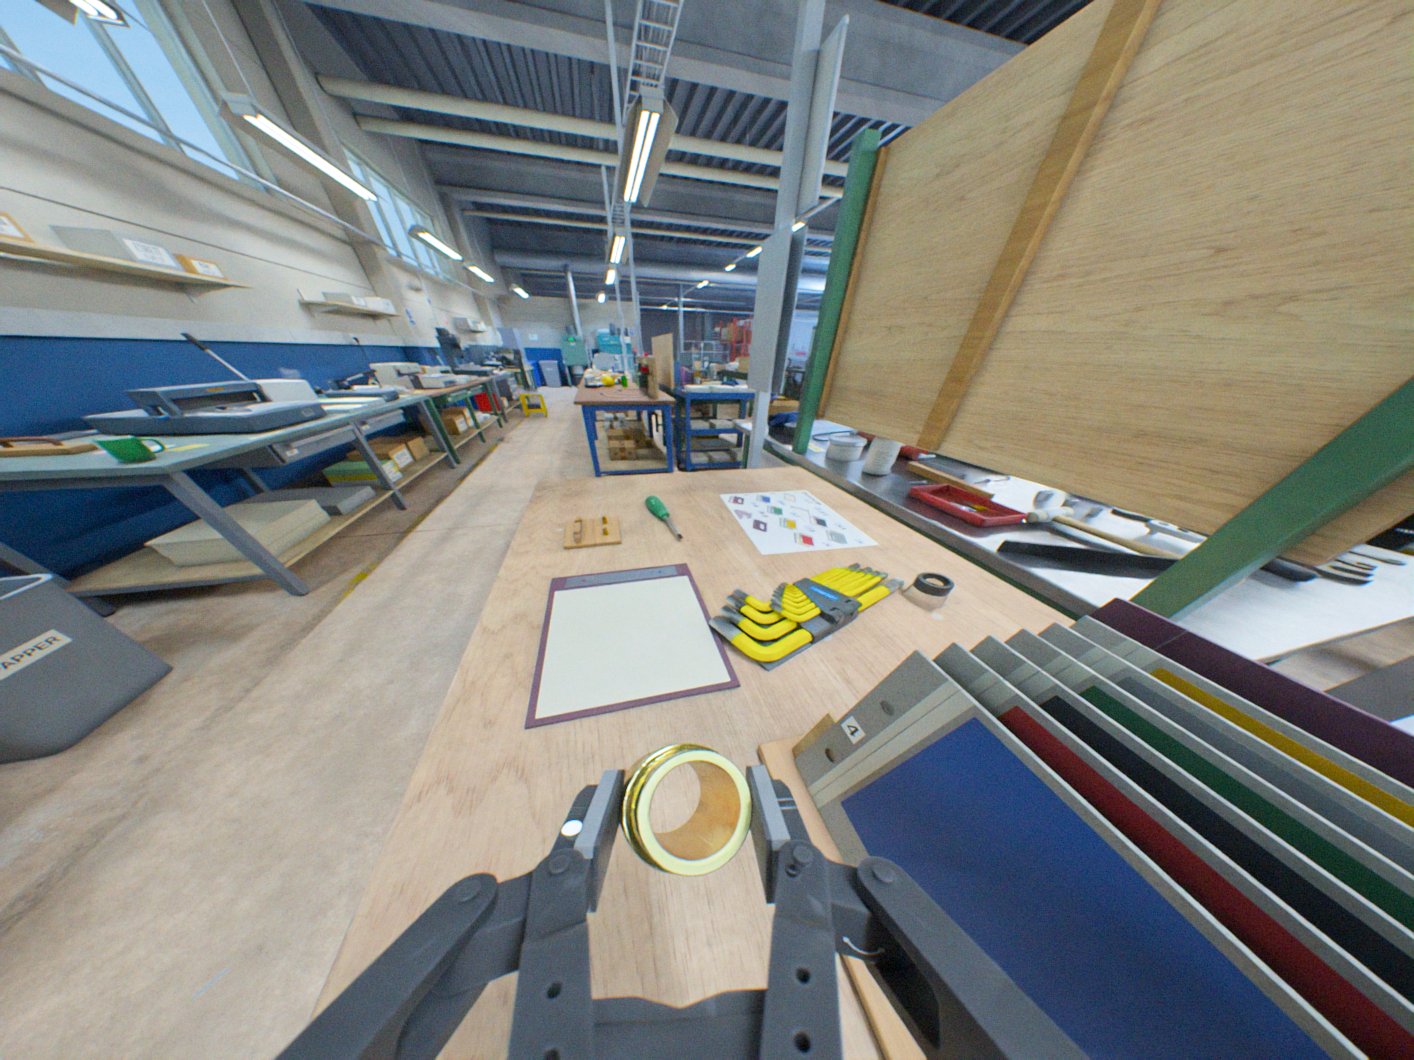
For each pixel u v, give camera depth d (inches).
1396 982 3.82
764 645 15.39
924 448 29.38
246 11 108.53
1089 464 19.99
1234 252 14.49
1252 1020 3.57
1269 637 16.85
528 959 2.59
